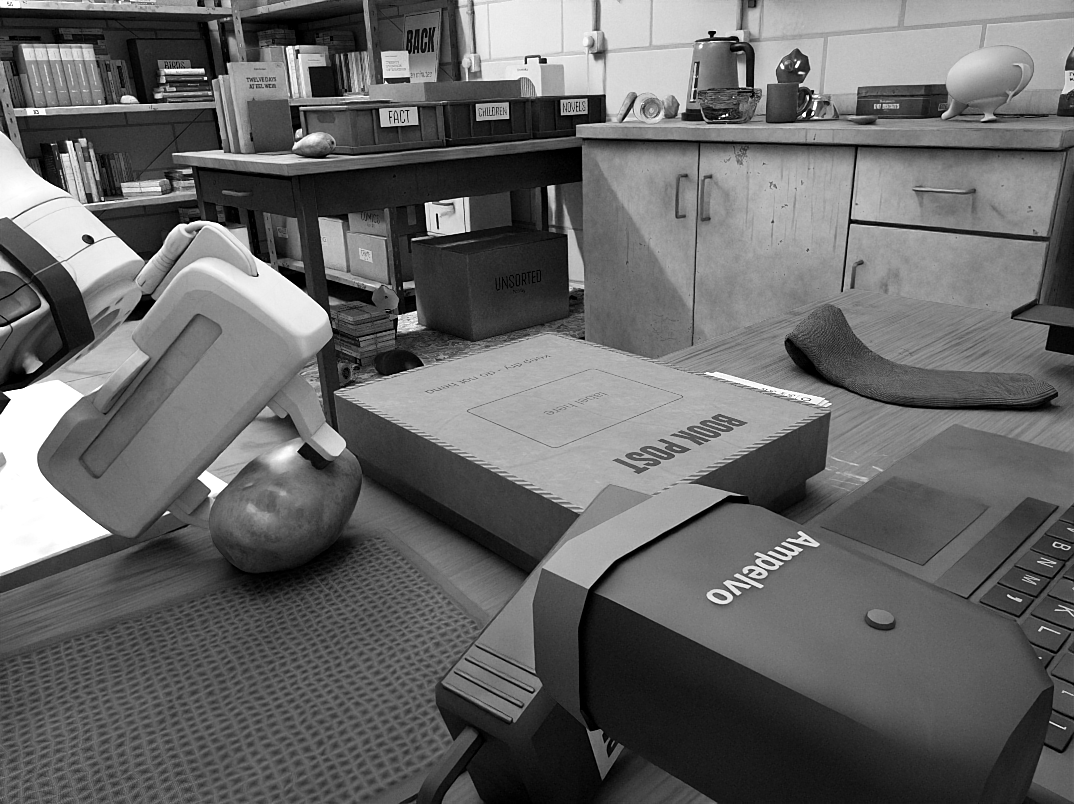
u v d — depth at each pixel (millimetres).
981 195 1687
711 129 2089
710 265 2235
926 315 921
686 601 174
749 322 2192
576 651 186
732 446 464
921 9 2221
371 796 313
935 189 1714
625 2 2926
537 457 459
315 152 2029
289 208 2069
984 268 1720
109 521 484
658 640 171
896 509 478
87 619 431
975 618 165
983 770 139
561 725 270
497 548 476
